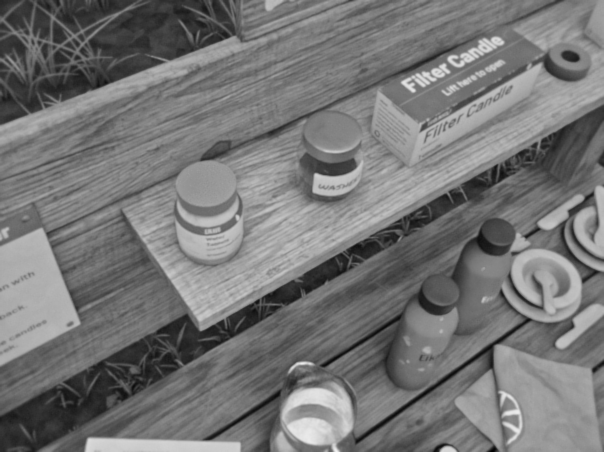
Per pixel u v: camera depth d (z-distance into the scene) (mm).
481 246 945
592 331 1113
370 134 774
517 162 2420
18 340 732
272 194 713
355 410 846
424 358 946
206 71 636
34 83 2388
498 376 1033
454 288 877
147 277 807
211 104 671
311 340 1075
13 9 2552
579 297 1137
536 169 1326
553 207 1269
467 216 1245
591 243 1179
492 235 933
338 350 1067
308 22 676
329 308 1112
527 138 788
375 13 725
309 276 2102
